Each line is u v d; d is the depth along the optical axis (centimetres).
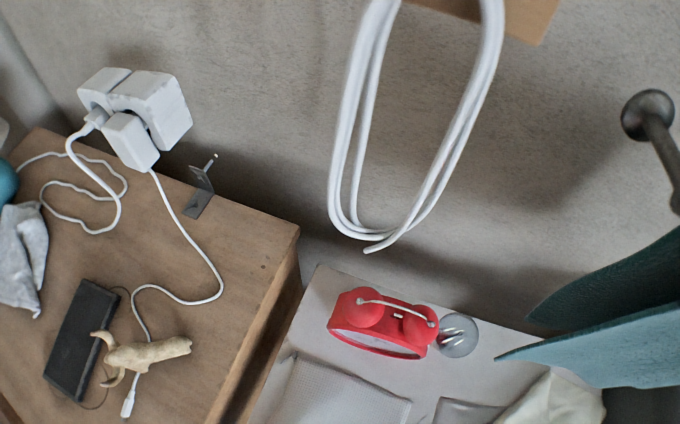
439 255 55.9
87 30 35.9
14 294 26.9
